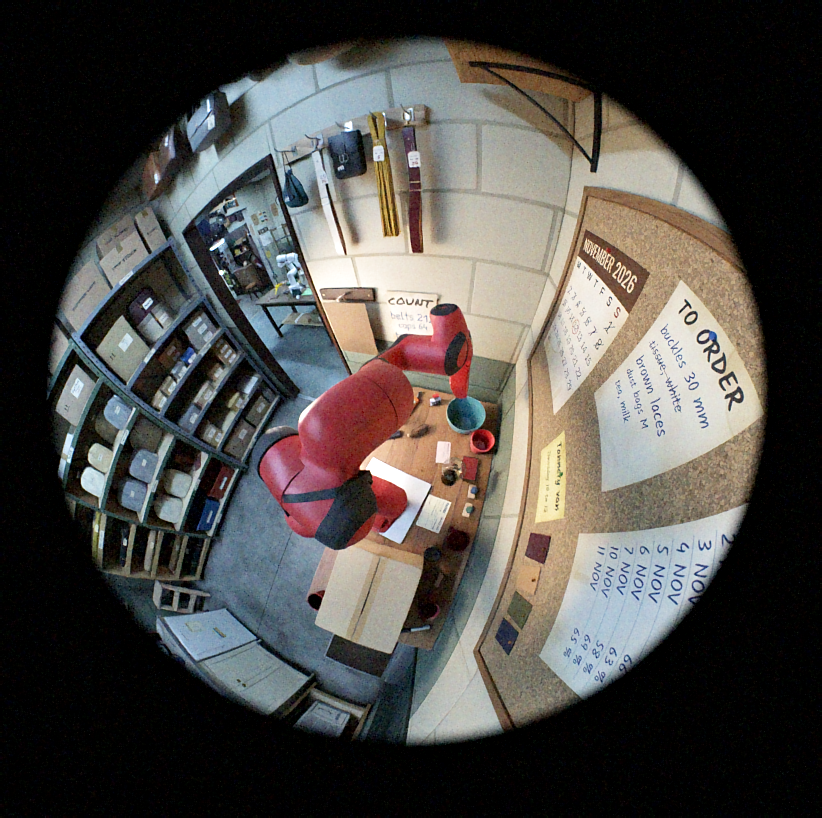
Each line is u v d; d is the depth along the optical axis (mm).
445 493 837
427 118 219
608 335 209
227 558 1169
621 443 155
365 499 234
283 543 1355
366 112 212
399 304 810
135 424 719
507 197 367
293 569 1213
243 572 1113
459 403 1009
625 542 92
